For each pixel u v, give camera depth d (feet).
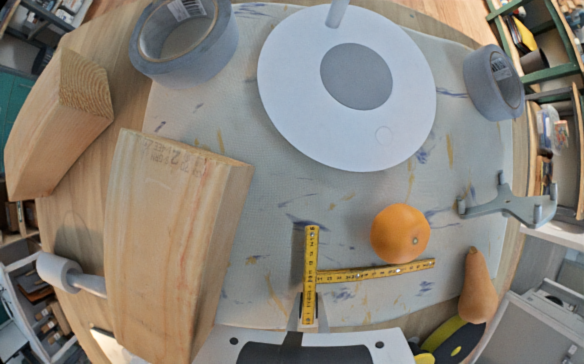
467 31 3.538
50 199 0.564
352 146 0.612
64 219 0.585
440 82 0.681
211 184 0.354
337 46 0.583
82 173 0.585
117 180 0.340
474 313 0.611
